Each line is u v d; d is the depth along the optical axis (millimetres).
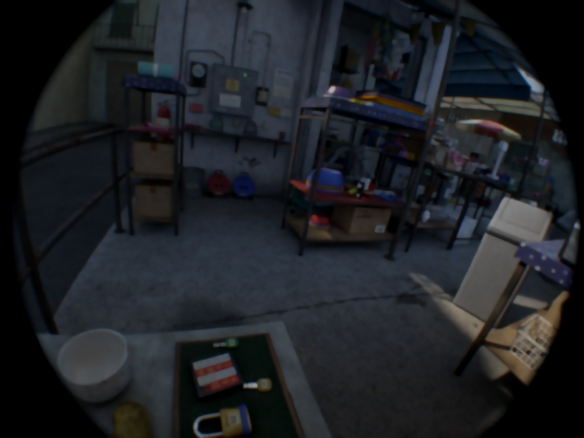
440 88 1791
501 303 992
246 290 1564
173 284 1491
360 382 1077
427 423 909
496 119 7809
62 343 418
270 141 3011
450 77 5730
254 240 2225
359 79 5461
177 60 2574
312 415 405
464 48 4117
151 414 353
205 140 3022
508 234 1453
